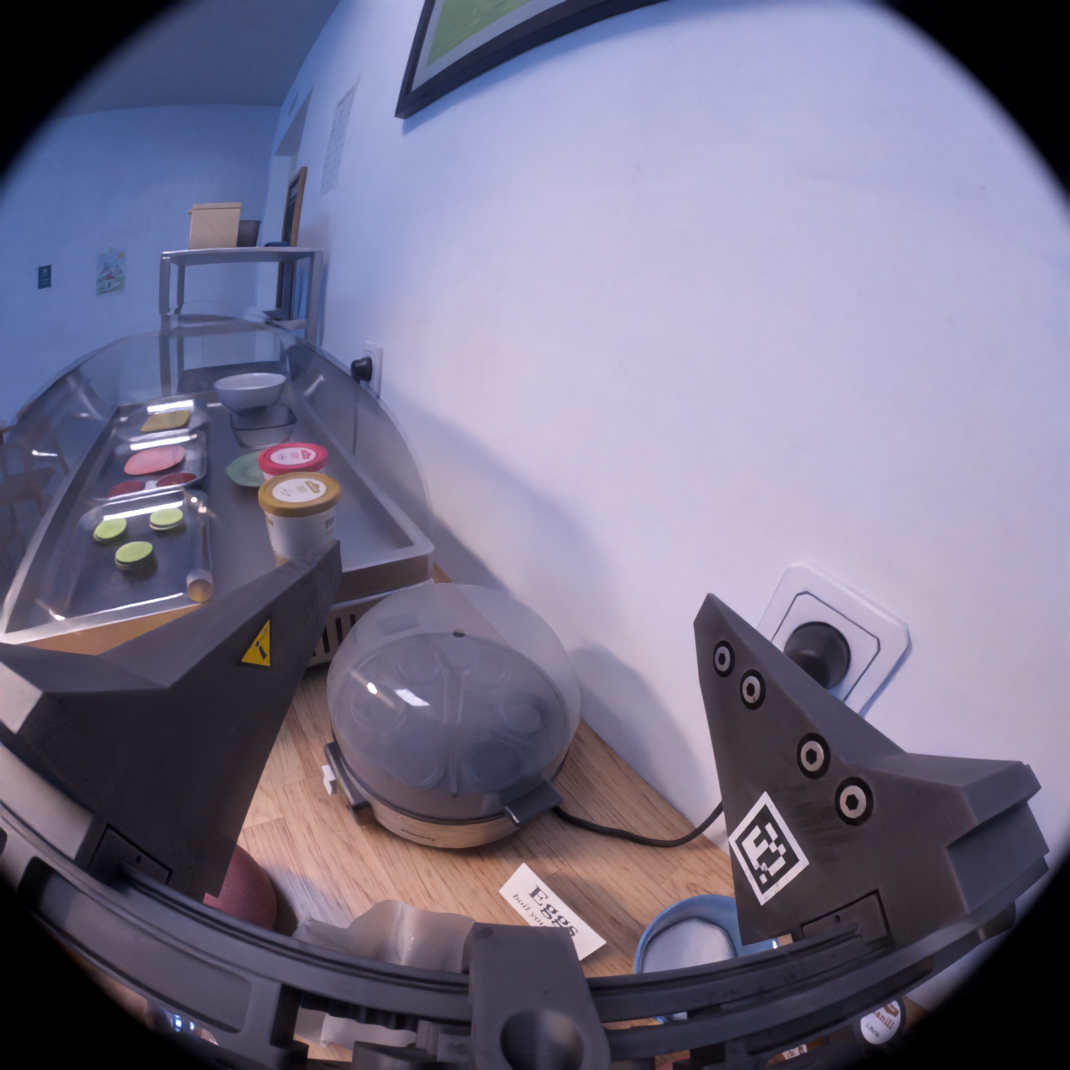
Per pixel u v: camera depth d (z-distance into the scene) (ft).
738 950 0.610
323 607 0.305
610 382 1.028
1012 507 0.410
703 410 0.850
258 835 0.774
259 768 0.233
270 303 7.571
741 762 0.257
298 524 1.139
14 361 4.609
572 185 0.970
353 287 2.362
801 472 0.710
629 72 0.723
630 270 0.908
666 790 1.083
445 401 1.658
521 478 1.366
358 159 2.156
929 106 0.306
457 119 1.291
